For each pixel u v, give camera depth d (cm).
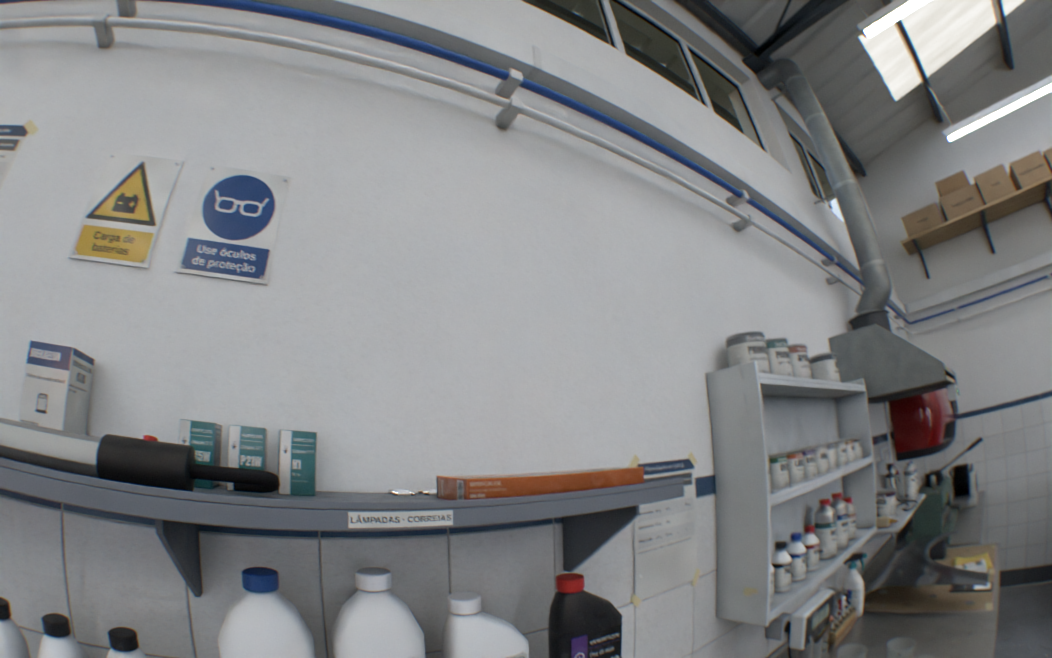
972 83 205.3
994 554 99.1
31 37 36.5
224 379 51.9
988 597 72.7
